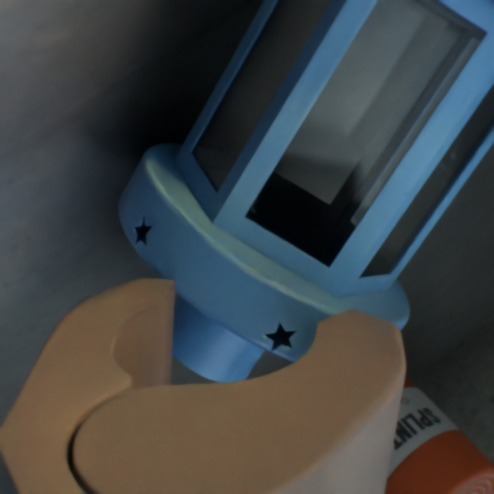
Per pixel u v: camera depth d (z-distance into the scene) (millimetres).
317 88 247
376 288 298
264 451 156
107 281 358
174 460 151
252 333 256
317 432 163
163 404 168
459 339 592
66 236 331
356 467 173
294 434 162
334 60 244
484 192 494
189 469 149
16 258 323
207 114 292
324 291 268
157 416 164
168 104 321
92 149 313
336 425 166
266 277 251
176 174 290
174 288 252
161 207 264
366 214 258
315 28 248
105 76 298
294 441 160
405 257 300
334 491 165
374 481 189
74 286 349
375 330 223
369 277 282
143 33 296
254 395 174
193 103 328
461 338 593
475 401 608
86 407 165
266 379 181
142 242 268
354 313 236
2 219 309
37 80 283
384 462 196
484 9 235
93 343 190
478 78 242
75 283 348
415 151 250
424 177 257
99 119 307
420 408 493
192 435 159
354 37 241
